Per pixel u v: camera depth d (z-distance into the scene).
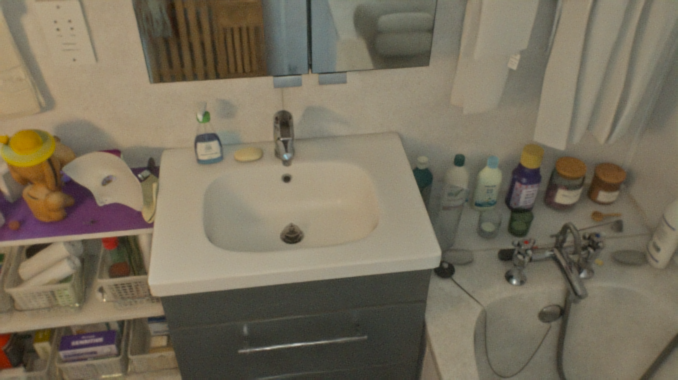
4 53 1.289
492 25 1.255
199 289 1.265
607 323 1.649
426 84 1.547
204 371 1.477
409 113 1.599
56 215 1.413
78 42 1.337
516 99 1.618
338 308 1.398
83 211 1.463
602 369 1.725
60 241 1.544
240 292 1.314
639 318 1.598
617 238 1.703
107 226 1.427
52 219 1.419
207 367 1.468
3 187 1.451
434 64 1.512
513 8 1.253
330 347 1.487
